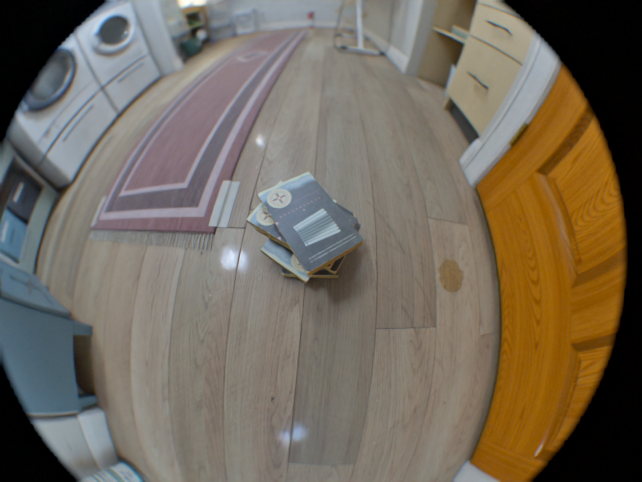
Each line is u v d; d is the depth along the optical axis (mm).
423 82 778
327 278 406
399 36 680
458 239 426
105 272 424
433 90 742
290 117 592
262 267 418
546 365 132
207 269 420
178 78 955
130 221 472
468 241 423
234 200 477
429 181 487
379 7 719
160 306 392
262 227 354
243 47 1128
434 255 415
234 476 242
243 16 1277
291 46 1014
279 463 266
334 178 490
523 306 262
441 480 184
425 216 449
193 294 401
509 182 314
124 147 648
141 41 539
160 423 284
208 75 850
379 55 957
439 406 293
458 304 372
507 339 291
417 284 394
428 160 517
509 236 335
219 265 422
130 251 443
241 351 361
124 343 355
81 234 484
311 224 330
